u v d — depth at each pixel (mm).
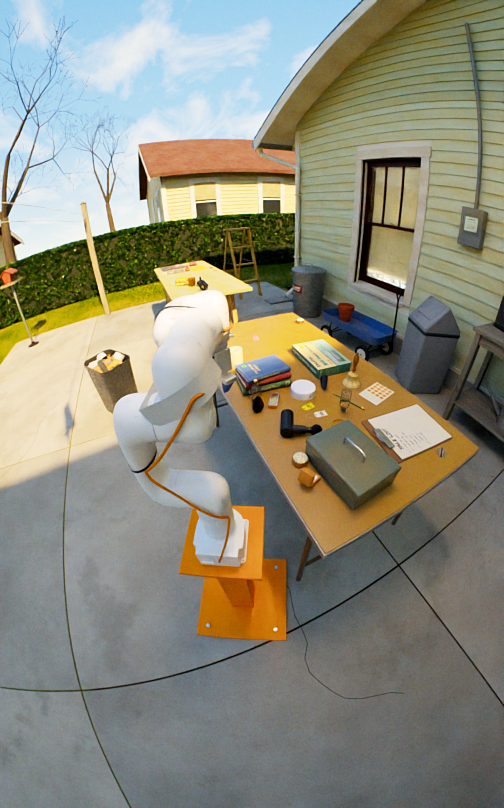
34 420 2208
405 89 1341
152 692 757
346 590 1148
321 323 3651
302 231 3836
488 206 1415
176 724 644
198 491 512
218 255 6364
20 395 2564
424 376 2231
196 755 522
